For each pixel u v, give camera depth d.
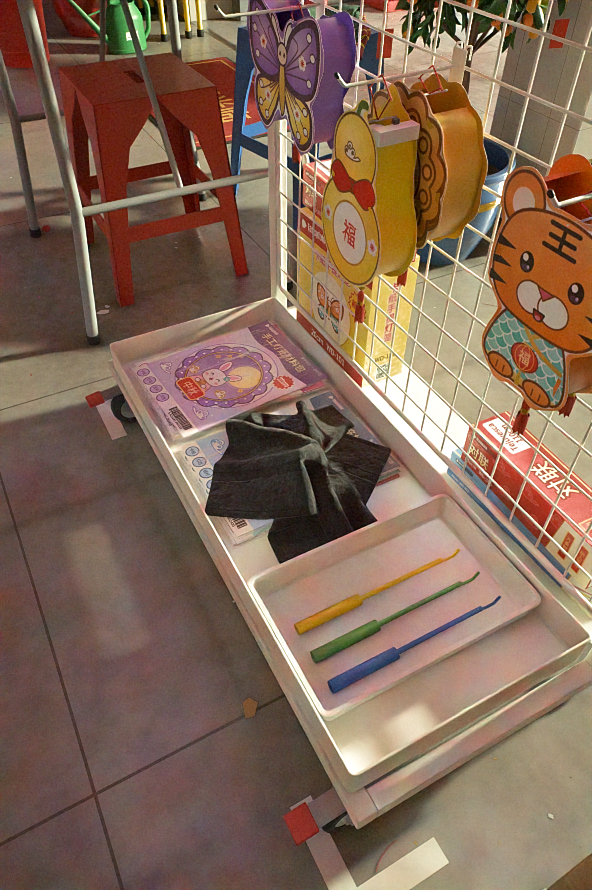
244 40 1.752
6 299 1.633
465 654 0.838
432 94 0.733
